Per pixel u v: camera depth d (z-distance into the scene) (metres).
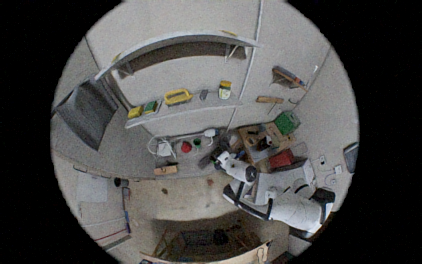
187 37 0.121
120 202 0.655
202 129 0.802
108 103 0.178
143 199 0.928
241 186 0.254
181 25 0.110
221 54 0.254
